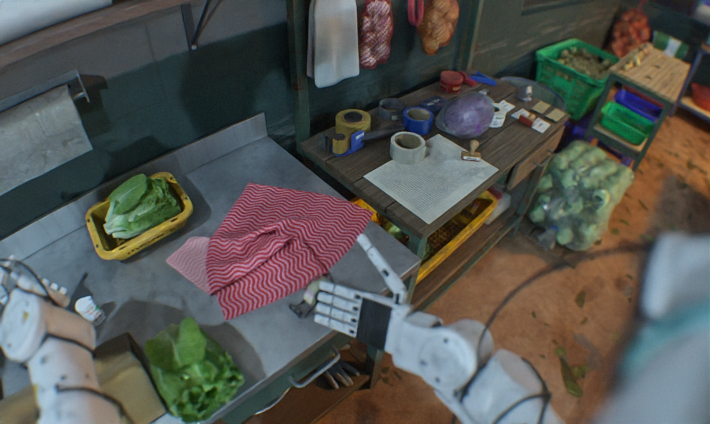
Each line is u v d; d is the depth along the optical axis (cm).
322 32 92.1
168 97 83.3
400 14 121.8
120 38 67.6
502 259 176.6
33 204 70.7
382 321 55.0
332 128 120.8
